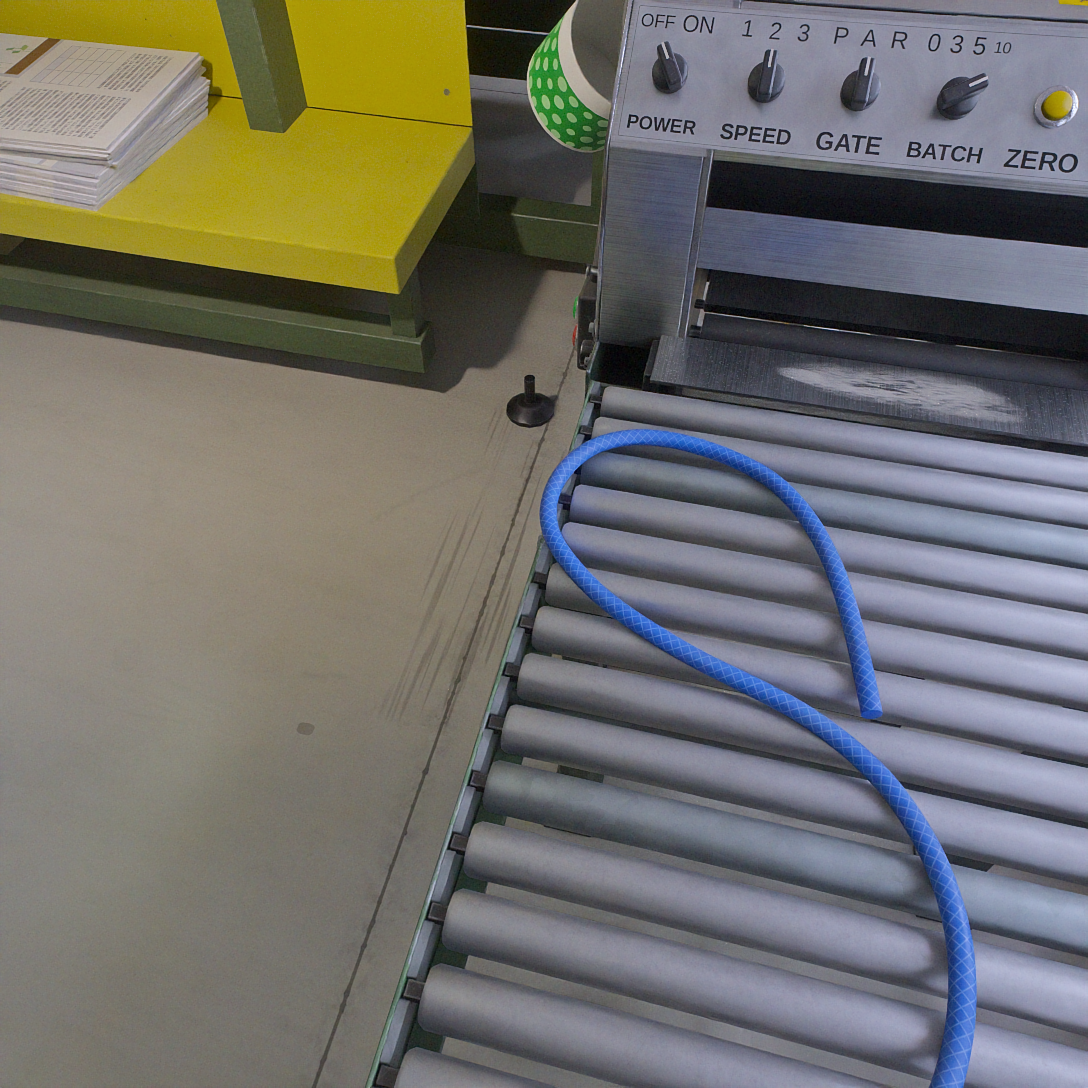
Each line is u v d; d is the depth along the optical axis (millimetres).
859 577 570
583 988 923
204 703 1135
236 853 1013
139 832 1030
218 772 1075
